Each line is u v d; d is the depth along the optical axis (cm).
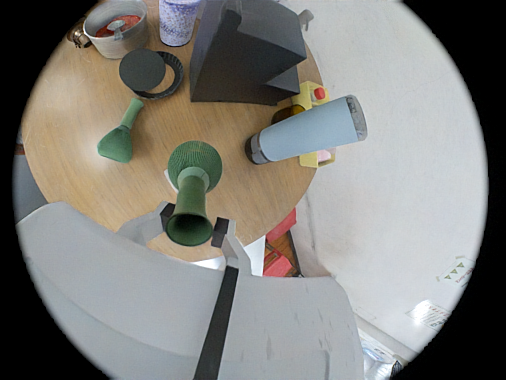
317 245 119.8
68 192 13.6
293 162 42.2
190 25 14.5
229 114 29.3
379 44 18.6
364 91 33.8
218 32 7.3
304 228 126.1
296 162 42.9
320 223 100.6
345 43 27.0
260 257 68.9
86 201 16.4
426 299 25.7
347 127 15.6
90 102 13.2
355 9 14.9
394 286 49.9
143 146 21.7
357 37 22.3
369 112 36.8
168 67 19.8
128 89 17.0
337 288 5.6
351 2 13.7
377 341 58.7
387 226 49.0
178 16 11.0
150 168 23.3
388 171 40.6
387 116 31.5
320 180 80.2
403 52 14.3
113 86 15.1
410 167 31.1
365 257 69.7
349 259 85.9
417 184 30.2
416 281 34.2
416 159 27.9
